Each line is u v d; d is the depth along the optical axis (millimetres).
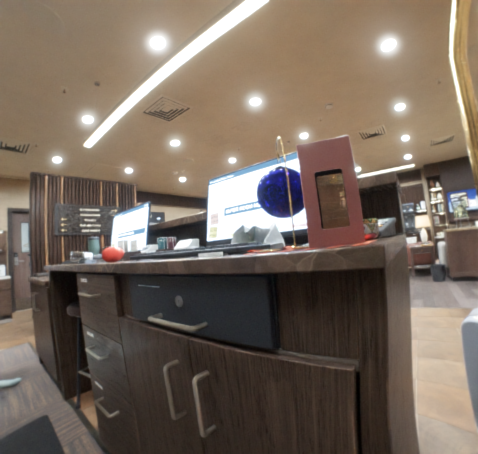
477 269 3150
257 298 393
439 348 1545
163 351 549
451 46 610
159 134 3675
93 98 2490
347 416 291
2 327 3061
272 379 367
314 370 325
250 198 949
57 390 1456
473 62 2337
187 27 1764
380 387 285
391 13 1725
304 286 361
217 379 442
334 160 357
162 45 1919
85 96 2423
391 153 5315
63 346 1387
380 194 829
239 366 409
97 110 2738
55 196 3021
